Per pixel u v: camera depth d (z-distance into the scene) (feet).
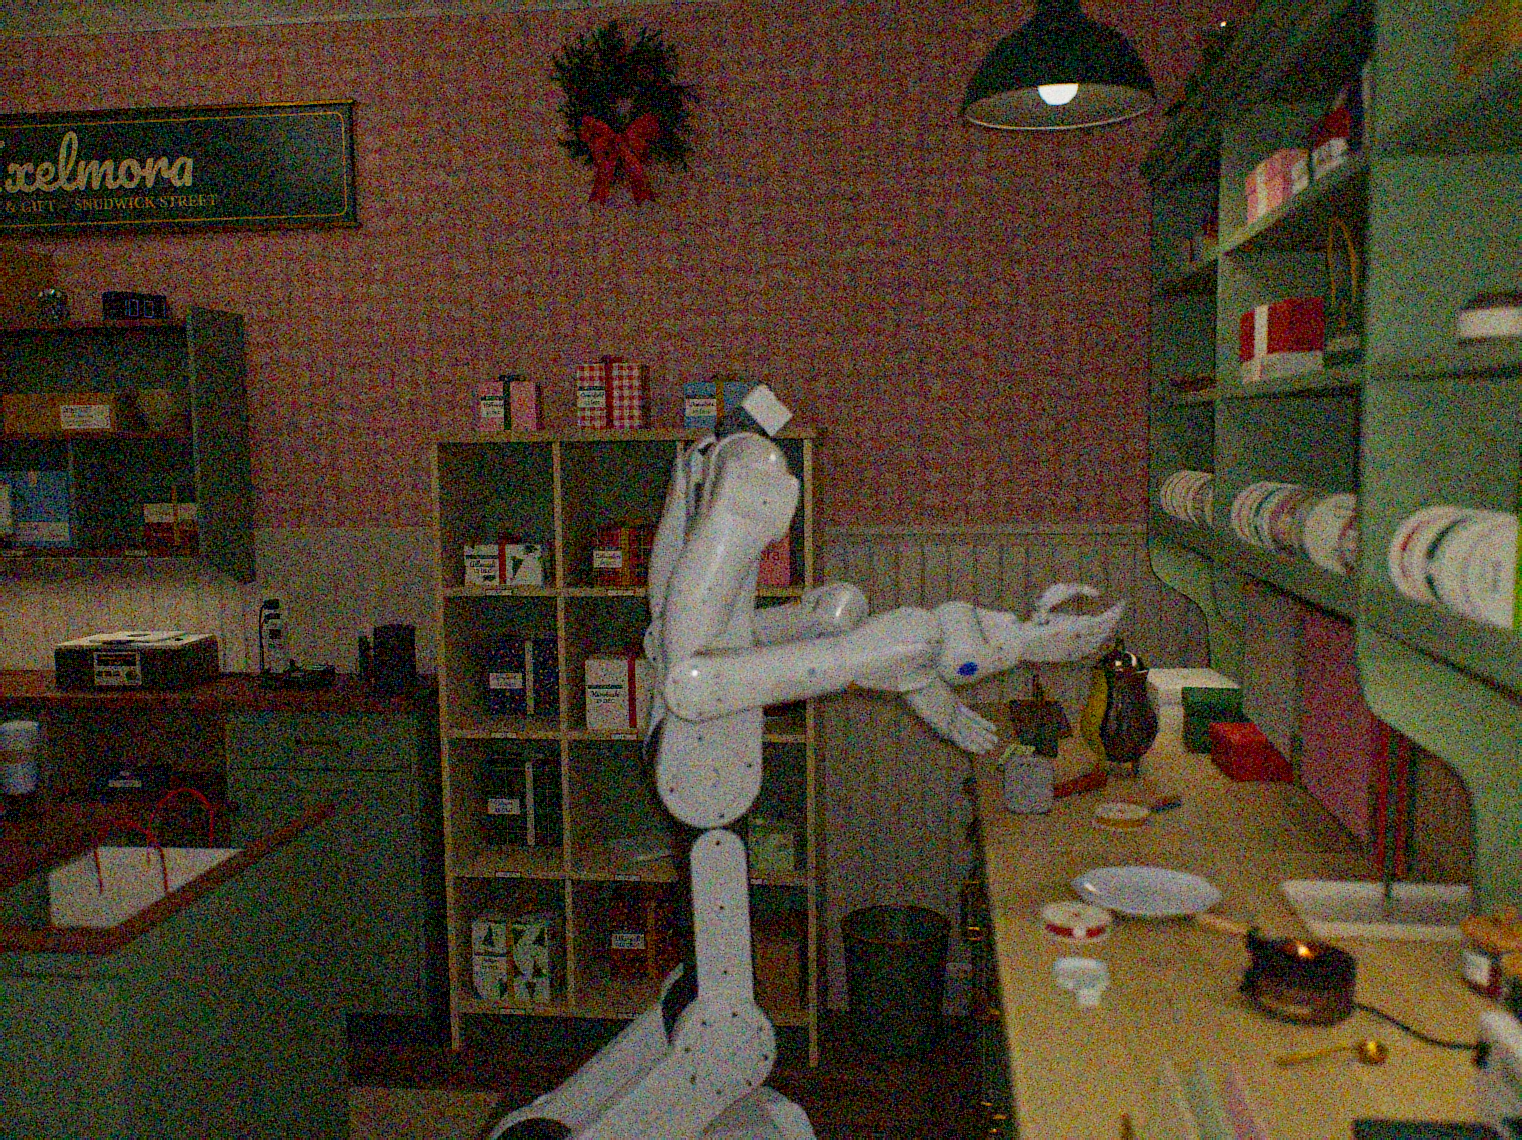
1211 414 9.777
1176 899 5.841
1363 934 5.396
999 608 11.454
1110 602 11.330
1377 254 4.888
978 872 10.218
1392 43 4.812
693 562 5.850
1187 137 8.197
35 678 12.115
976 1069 10.794
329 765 11.071
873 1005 10.990
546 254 11.626
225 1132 6.204
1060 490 11.298
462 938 11.310
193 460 12.164
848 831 11.802
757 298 11.445
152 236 12.039
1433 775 6.400
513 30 11.470
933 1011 11.064
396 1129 9.951
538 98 11.502
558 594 10.750
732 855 6.683
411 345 11.851
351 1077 10.796
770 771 11.792
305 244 11.876
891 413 11.405
